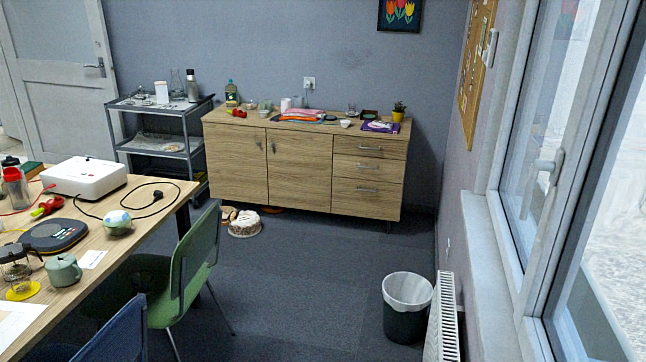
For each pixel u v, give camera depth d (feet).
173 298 5.301
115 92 10.744
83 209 6.163
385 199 9.650
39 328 4.149
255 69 10.500
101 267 5.000
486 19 5.719
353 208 9.922
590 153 2.538
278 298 8.154
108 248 5.335
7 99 14.066
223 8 10.038
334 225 10.513
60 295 4.566
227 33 10.269
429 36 9.351
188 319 7.622
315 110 9.774
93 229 5.708
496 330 3.411
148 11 10.452
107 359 3.960
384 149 9.154
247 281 8.575
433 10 9.118
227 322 7.153
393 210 9.725
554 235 2.802
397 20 9.311
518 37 4.640
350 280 8.671
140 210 6.173
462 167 6.856
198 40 10.495
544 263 2.902
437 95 9.844
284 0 9.673
